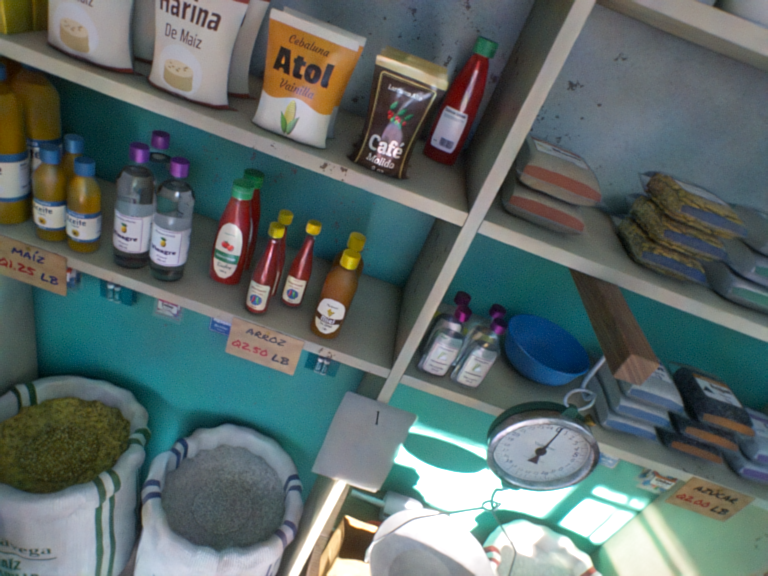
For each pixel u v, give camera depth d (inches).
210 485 52.34
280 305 36.30
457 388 35.41
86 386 52.63
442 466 55.91
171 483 49.73
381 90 25.88
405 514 42.05
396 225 40.73
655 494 53.99
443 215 28.00
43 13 28.45
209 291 34.94
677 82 32.63
